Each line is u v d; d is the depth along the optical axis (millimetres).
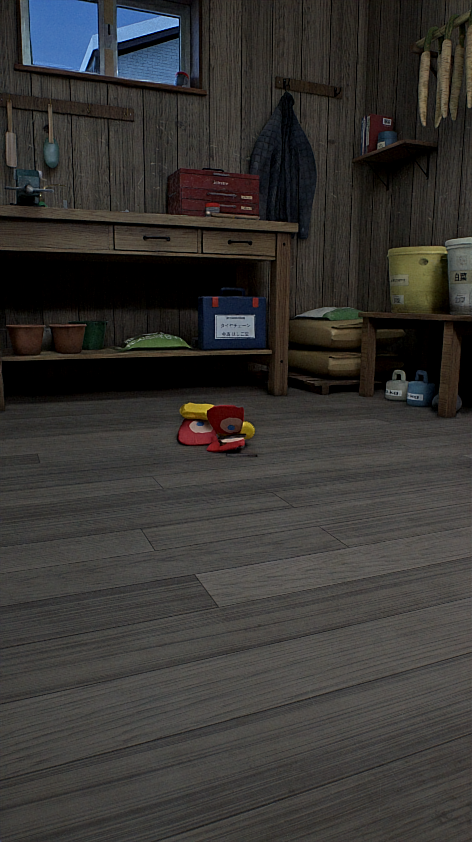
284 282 2873
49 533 1178
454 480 1556
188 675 730
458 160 2876
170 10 3168
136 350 2869
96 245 2524
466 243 2281
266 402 2774
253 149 3286
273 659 764
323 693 697
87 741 615
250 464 1699
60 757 593
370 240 3599
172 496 1412
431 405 2693
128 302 3237
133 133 3077
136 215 2523
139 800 541
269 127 3285
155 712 662
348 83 3478
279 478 1565
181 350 2883
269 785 560
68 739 618
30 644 792
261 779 568
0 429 2141
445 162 2959
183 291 3342
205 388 3217
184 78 3181
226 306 2874
